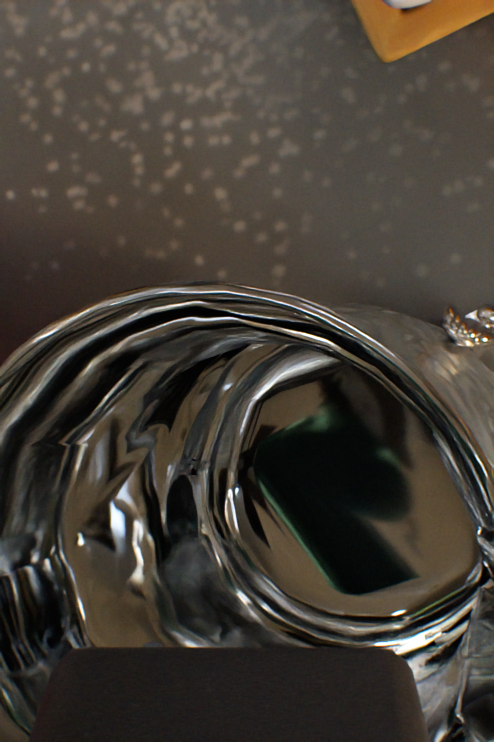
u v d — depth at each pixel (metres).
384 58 0.291
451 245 0.327
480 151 0.324
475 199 0.325
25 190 0.353
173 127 0.342
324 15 0.330
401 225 0.330
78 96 0.348
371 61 0.328
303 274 0.337
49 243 0.353
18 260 0.356
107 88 0.346
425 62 0.325
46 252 0.353
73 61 0.347
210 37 0.338
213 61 0.338
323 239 0.335
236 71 0.337
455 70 0.324
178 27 0.340
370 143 0.330
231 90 0.338
